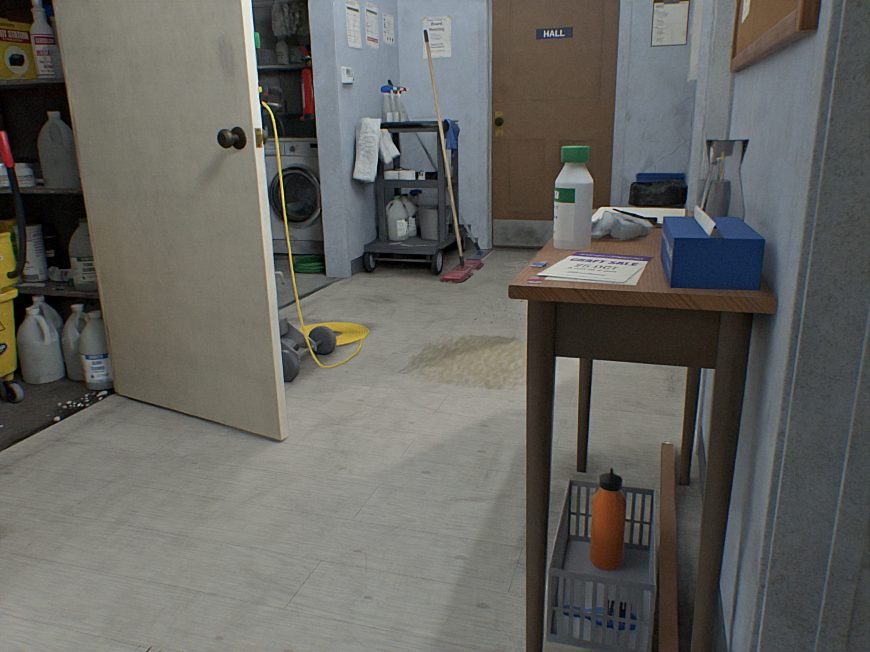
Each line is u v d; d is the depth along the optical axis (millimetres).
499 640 1410
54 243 3268
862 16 703
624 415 2444
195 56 2045
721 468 1092
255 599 1545
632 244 1387
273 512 1885
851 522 835
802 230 783
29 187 2939
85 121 2382
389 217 4879
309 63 4398
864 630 878
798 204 815
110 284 2545
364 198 4820
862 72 717
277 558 1687
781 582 893
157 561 1685
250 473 2095
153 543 1757
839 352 797
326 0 4162
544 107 5141
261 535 1782
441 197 4696
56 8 2354
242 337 2249
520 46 5073
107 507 1926
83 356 2735
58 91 3054
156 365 2525
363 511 1881
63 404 2638
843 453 826
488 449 2216
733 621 1190
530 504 1211
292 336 3041
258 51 5575
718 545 1130
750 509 1093
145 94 2196
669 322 1063
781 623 908
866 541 847
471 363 2987
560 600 1369
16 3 3018
